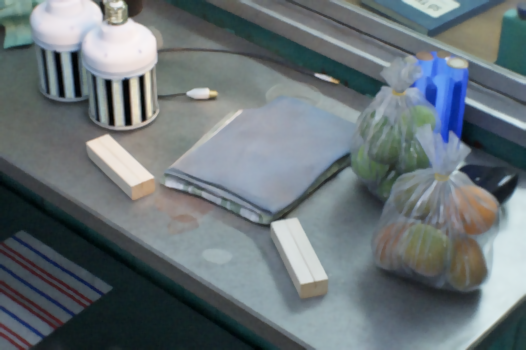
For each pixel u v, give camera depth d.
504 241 1.574
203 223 1.602
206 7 2.028
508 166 1.700
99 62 1.694
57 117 1.793
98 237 2.621
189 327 2.373
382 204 1.633
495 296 1.492
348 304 1.481
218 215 1.615
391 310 1.473
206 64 1.908
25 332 2.360
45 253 2.543
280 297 1.490
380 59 1.807
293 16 1.906
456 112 1.644
